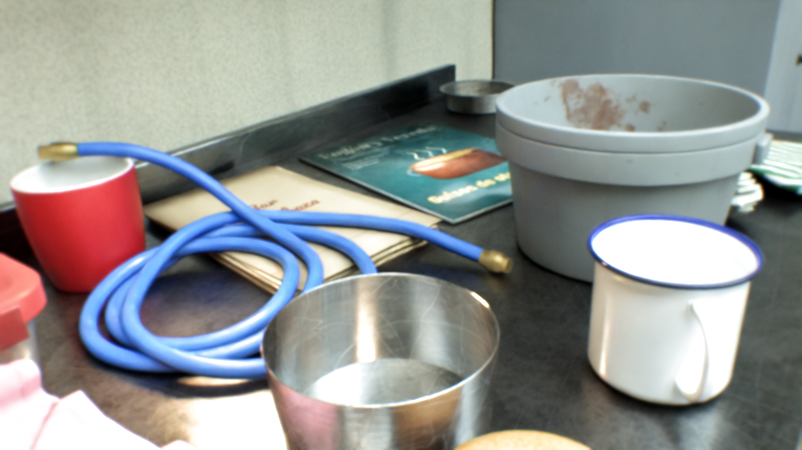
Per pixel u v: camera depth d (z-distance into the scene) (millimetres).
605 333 359
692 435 333
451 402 286
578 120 586
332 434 287
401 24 961
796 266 488
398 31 959
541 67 1135
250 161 754
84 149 514
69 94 596
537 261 509
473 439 285
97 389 394
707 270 383
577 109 583
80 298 500
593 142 418
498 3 1140
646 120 573
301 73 822
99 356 414
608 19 1037
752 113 475
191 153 686
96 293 473
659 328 332
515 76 1172
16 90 559
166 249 502
